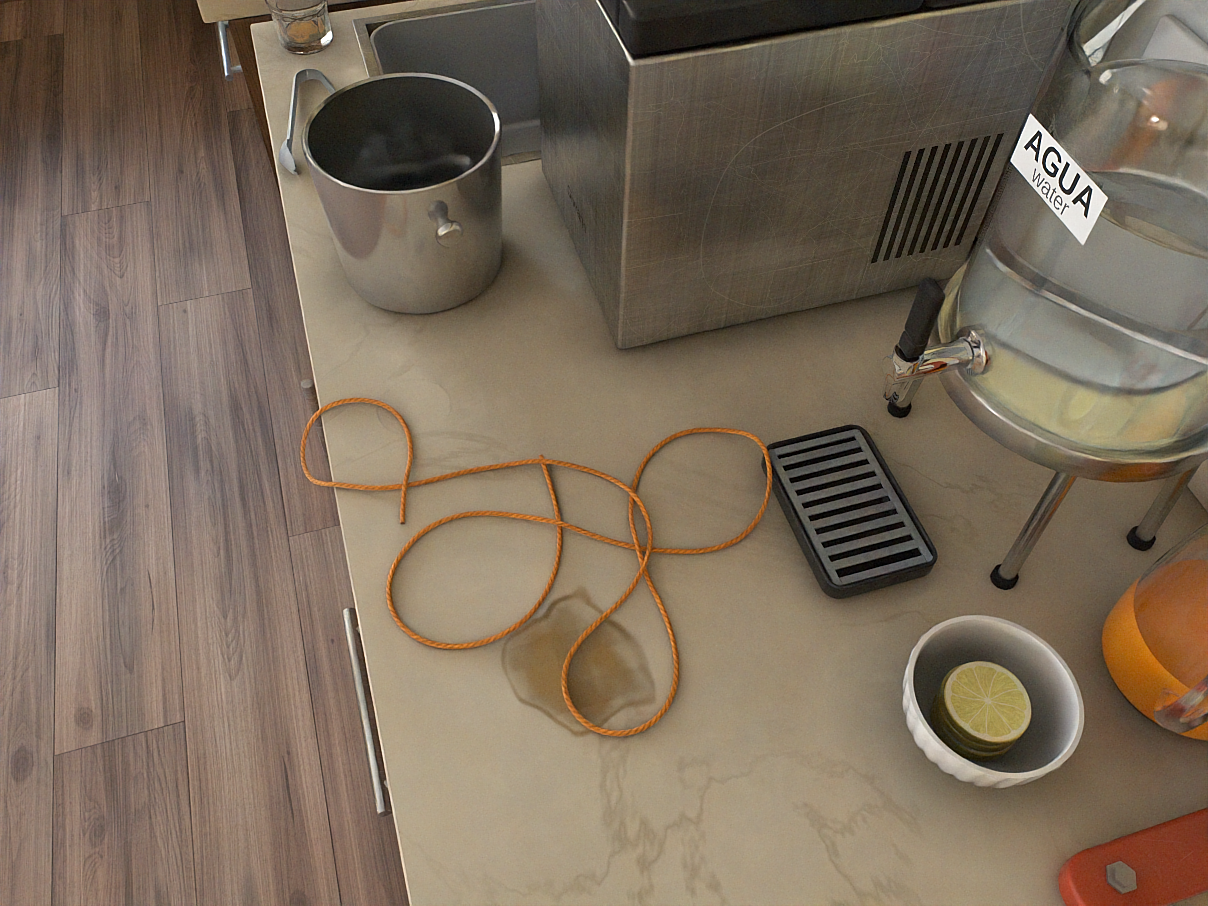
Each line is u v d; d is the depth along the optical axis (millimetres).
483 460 770
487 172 780
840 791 624
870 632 688
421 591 702
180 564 1740
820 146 716
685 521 740
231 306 2107
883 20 649
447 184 753
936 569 719
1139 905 568
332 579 1727
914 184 775
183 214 2275
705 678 667
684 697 659
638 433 787
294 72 1067
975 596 706
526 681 663
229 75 1508
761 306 835
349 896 1426
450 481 758
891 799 621
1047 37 699
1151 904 569
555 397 808
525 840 604
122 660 1633
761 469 769
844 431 772
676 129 666
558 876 592
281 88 1050
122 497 1821
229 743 1554
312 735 1564
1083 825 614
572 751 636
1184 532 740
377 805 719
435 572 711
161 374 1994
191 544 1764
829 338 850
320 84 1055
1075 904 573
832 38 646
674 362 832
